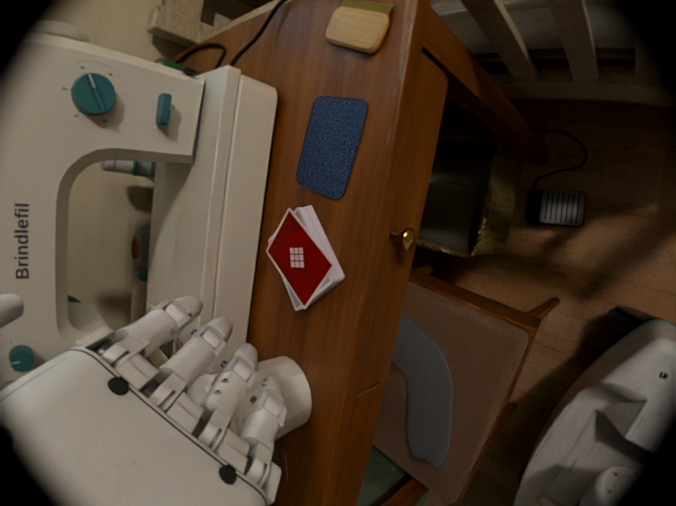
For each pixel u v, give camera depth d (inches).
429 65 13.02
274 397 5.94
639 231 26.71
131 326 4.53
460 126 38.18
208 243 13.66
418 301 22.85
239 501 3.29
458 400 20.91
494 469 35.53
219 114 12.77
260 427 4.87
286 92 14.53
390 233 13.74
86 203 22.72
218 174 13.26
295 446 14.49
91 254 23.75
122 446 2.81
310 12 13.44
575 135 30.11
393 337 16.39
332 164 12.61
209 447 3.95
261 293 16.00
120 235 25.04
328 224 12.88
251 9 26.32
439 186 35.24
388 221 11.76
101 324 13.58
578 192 29.31
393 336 16.36
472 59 15.32
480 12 15.03
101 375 3.29
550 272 32.09
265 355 15.86
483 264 36.75
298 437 14.33
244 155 13.90
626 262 27.49
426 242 33.69
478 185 32.72
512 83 22.49
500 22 15.47
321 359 13.26
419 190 14.68
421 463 22.69
